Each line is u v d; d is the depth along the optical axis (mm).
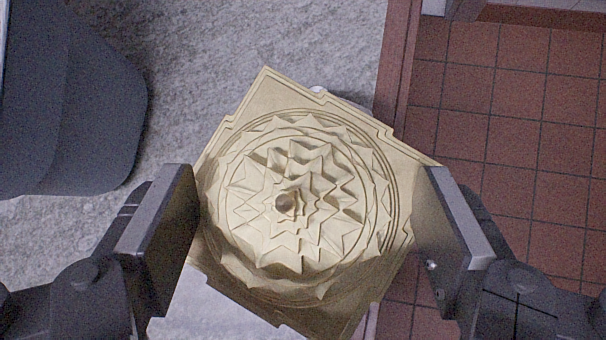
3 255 437
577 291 1068
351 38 423
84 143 323
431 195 98
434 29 1192
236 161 102
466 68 1169
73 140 309
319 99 124
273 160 94
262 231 87
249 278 105
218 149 120
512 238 1101
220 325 403
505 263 75
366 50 419
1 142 239
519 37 1163
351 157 101
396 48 419
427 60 1185
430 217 99
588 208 1091
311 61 424
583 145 1109
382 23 421
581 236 1083
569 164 1107
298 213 76
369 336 399
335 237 92
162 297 88
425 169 104
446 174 102
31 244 435
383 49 421
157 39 447
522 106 1139
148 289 84
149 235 81
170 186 96
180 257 100
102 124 342
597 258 1072
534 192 1110
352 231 97
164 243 89
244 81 430
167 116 435
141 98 399
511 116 1141
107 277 71
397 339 1103
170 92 438
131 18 453
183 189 102
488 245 80
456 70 1171
